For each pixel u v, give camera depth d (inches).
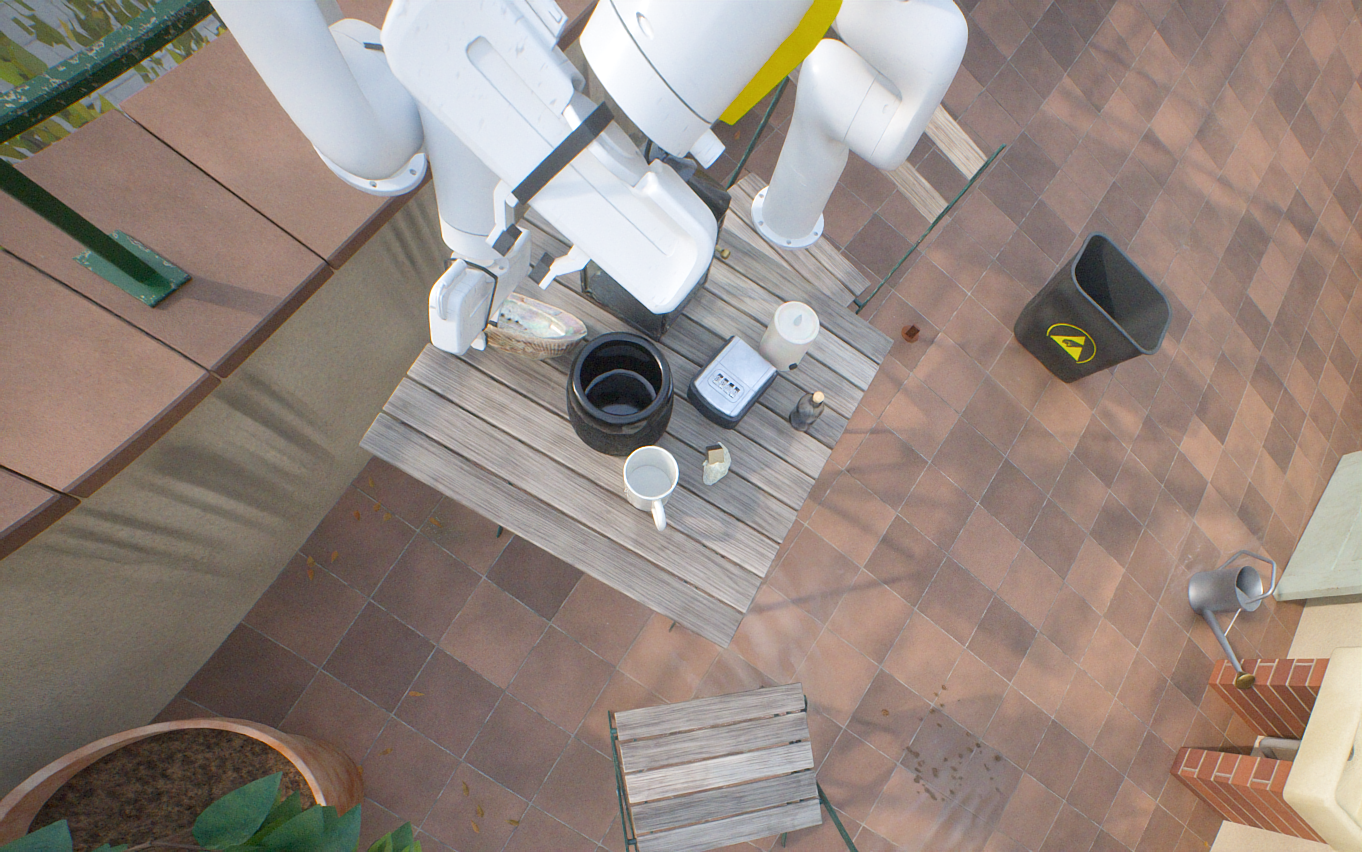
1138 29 89.67
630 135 27.11
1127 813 84.69
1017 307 79.34
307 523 49.90
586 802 60.24
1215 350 93.84
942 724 74.26
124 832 37.71
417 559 54.70
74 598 35.48
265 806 22.16
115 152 31.83
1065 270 68.15
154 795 38.18
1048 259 81.60
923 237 46.15
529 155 13.14
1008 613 77.70
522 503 32.91
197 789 38.88
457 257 24.86
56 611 35.20
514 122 12.64
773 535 38.04
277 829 21.76
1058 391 81.36
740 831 47.24
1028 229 80.52
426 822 54.69
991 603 76.83
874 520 71.49
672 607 35.90
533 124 12.77
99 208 31.52
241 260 33.23
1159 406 88.37
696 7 11.03
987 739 76.44
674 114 12.44
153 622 41.10
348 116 18.42
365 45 19.26
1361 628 88.87
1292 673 78.10
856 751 70.43
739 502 37.31
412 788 54.31
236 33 17.32
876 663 71.44
